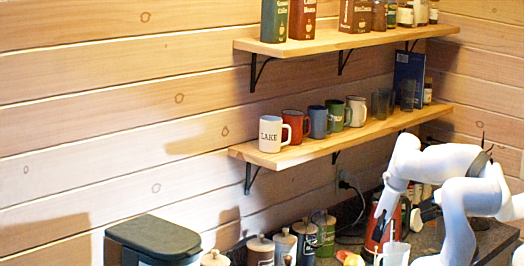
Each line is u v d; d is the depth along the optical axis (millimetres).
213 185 2822
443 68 3893
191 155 2706
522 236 3719
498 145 3751
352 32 3122
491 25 3701
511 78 3668
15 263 2182
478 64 3770
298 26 2843
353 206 3576
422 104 3662
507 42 3659
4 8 2024
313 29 2889
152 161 2562
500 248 3478
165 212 2648
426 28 3518
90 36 2276
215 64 2728
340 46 2911
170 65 2557
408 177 2369
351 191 3584
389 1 3339
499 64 3699
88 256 2403
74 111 2274
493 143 3671
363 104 3231
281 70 3028
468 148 2121
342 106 3127
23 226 2187
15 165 2135
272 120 2863
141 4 2414
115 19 2341
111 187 2437
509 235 3576
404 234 3287
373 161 3700
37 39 2128
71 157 2292
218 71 2746
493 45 3707
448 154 2102
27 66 2116
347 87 3417
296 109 3146
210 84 2724
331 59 3286
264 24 2735
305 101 3186
